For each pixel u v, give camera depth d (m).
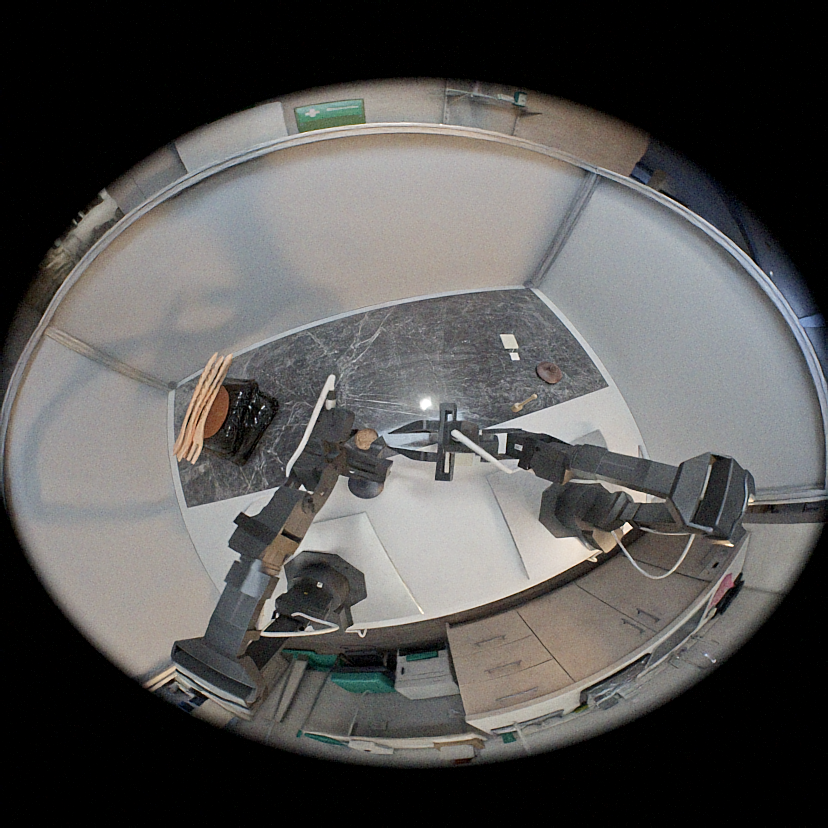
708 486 0.111
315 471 0.259
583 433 0.544
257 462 0.510
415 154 0.144
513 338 0.603
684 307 0.246
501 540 0.471
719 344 0.201
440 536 0.475
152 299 0.245
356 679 0.514
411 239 0.413
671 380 0.381
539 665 0.358
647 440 0.523
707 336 0.224
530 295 0.677
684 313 0.255
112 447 0.279
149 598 0.148
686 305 0.237
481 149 0.126
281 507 0.211
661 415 0.448
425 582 0.440
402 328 0.617
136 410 0.399
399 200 0.278
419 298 0.657
